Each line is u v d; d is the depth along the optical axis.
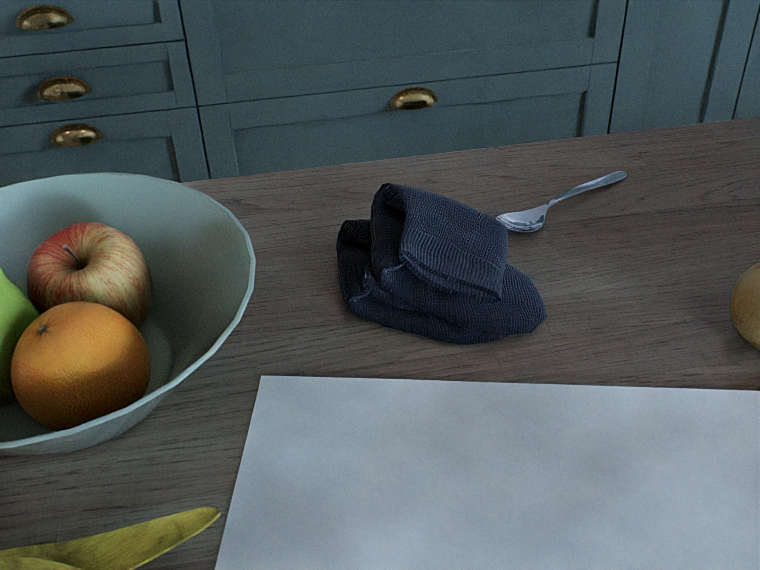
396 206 0.631
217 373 0.579
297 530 0.485
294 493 0.504
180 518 0.475
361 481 0.509
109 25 1.728
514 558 0.467
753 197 0.714
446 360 0.582
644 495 0.495
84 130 1.831
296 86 1.863
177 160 1.923
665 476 0.505
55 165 1.892
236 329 0.611
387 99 1.916
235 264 0.561
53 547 0.477
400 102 1.905
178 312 0.597
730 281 0.635
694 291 0.628
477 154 0.776
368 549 0.474
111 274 0.548
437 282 0.595
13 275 0.614
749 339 0.558
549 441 0.527
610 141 0.786
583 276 0.644
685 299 0.622
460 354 0.586
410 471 0.513
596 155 0.769
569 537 0.476
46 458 0.529
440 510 0.492
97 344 0.495
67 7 1.694
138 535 0.473
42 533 0.489
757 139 0.781
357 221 0.651
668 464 0.511
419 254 0.597
